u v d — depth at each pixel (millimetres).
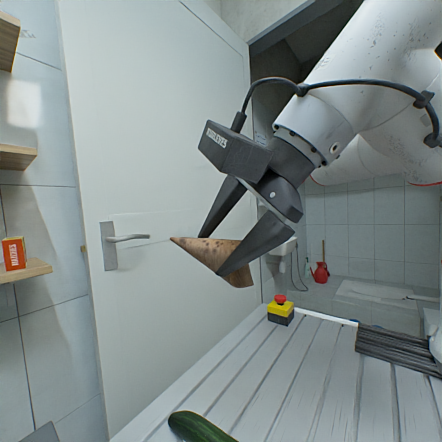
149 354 777
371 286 2173
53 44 691
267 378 459
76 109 598
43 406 670
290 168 213
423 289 2037
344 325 637
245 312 1254
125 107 707
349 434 338
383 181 2222
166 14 829
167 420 382
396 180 2153
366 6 178
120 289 696
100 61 648
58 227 701
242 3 1274
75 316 739
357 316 1836
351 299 1930
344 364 483
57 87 699
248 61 1267
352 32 180
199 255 286
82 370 755
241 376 469
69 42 585
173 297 858
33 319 652
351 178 303
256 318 709
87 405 767
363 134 229
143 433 361
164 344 826
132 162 726
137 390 742
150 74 777
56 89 697
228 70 1126
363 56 173
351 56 177
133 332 730
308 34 2185
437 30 166
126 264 711
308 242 2796
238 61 1194
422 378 433
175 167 864
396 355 474
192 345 937
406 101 184
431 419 352
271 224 212
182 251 893
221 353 548
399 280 2219
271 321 680
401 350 504
